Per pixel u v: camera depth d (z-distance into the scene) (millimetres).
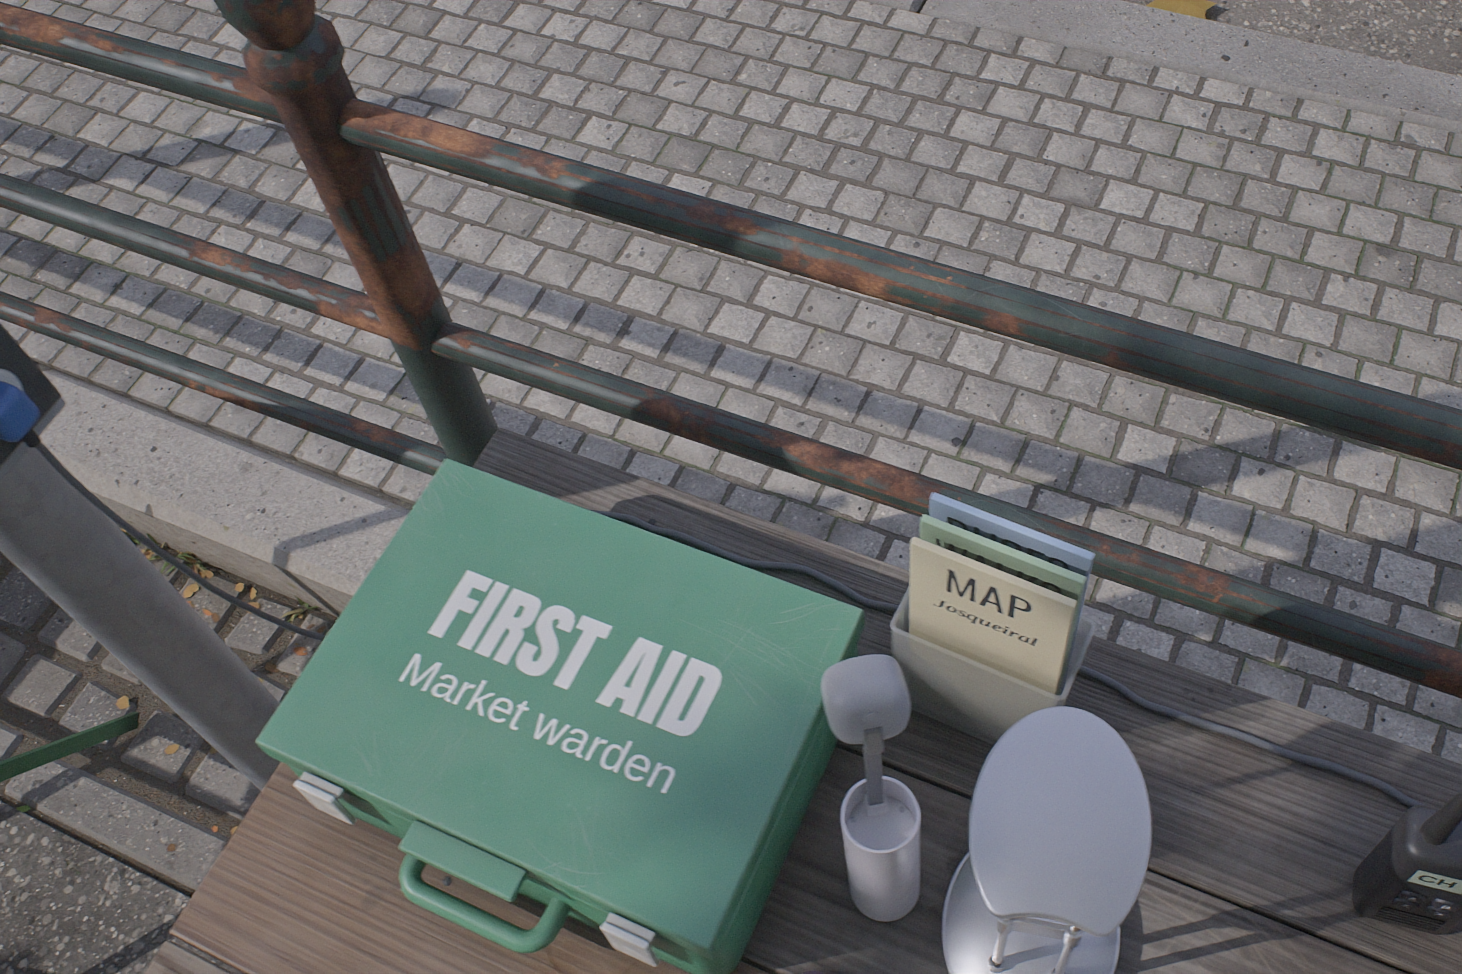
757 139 2181
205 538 1879
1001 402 1861
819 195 2102
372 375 1982
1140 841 671
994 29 2280
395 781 838
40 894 1719
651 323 1991
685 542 1031
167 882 1722
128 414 1979
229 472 1906
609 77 2292
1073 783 683
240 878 917
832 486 1148
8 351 900
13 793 1802
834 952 858
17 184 1414
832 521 1781
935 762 920
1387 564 1679
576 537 923
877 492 1126
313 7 973
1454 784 882
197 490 1893
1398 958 828
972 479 1798
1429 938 833
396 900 900
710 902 781
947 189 2086
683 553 909
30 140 2331
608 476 1070
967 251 2014
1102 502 1762
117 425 1969
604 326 1995
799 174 2130
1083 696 937
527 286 2051
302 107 1017
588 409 1915
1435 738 1555
